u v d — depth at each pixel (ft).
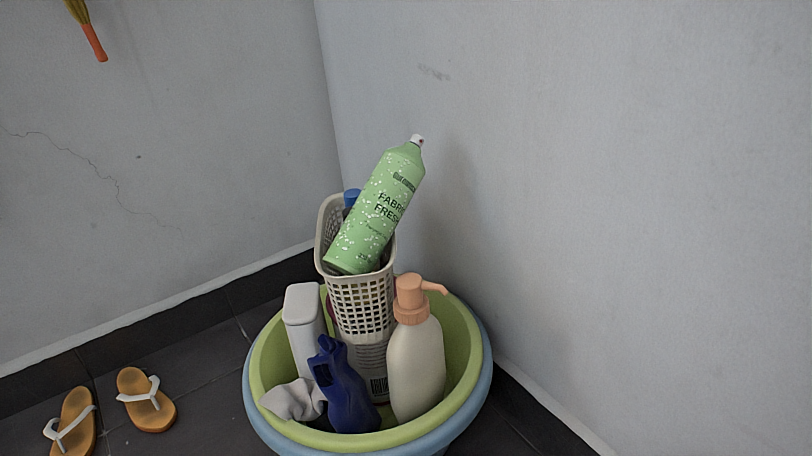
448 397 2.403
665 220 1.733
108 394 3.412
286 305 2.506
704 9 1.392
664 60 1.535
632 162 1.758
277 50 3.316
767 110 1.354
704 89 1.469
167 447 3.043
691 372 1.876
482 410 3.094
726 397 1.789
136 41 2.863
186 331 3.779
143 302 3.533
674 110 1.566
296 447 2.300
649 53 1.566
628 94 1.676
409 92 2.761
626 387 2.192
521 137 2.168
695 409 1.923
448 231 2.954
